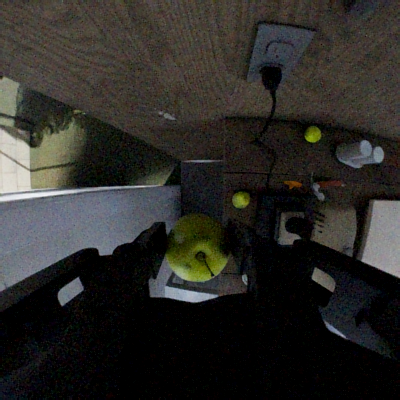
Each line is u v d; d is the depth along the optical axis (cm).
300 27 9.8
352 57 11.5
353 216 15.7
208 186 128.8
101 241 40.1
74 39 10.3
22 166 139.7
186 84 23.5
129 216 55.6
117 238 48.5
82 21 8.4
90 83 19.4
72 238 30.2
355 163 33.8
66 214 27.8
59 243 26.1
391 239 31.1
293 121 36.5
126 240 53.6
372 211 31.0
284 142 37.3
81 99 23.5
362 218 37.4
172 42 13.8
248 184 40.2
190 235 8.1
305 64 15.5
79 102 24.4
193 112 35.7
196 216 9.3
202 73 20.4
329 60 13.4
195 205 132.7
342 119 29.2
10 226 15.8
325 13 7.5
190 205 133.2
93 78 18.3
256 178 39.7
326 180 37.3
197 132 52.1
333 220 16.7
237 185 40.5
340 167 36.2
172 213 111.5
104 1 7.1
